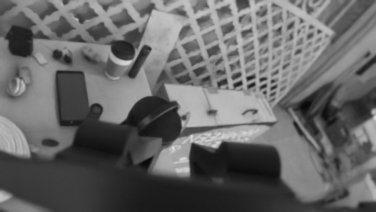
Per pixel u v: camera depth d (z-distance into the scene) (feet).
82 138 0.259
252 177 0.206
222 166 0.243
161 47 3.026
